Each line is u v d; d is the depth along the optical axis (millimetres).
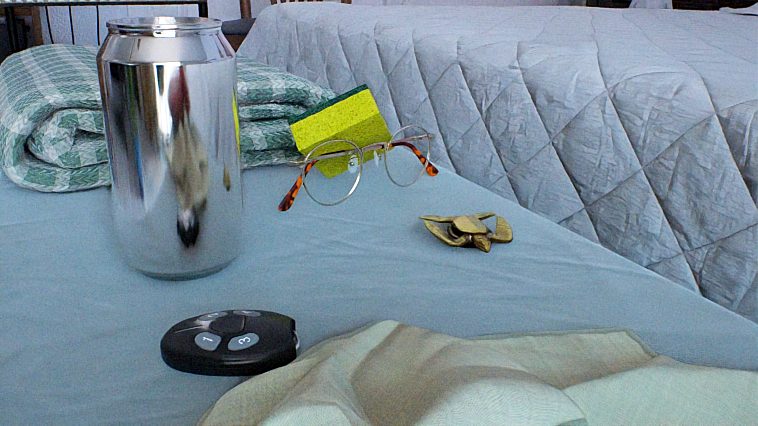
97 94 433
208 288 317
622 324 290
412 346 236
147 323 282
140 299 303
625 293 319
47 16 1955
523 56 561
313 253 361
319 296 312
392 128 772
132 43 278
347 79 873
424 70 693
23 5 1032
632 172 461
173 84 281
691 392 223
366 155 469
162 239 306
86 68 504
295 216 417
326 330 281
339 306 302
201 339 249
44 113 423
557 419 175
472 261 353
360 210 429
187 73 282
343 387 187
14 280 316
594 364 258
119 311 292
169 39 280
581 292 320
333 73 909
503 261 354
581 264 351
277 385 213
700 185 410
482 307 304
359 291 317
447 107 663
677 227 431
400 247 370
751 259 386
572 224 528
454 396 159
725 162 389
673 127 423
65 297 302
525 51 566
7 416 218
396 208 433
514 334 279
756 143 369
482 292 318
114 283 318
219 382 243
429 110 696
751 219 380
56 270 330
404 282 328
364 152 462
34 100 417
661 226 443
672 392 223
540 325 289
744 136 376
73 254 350
